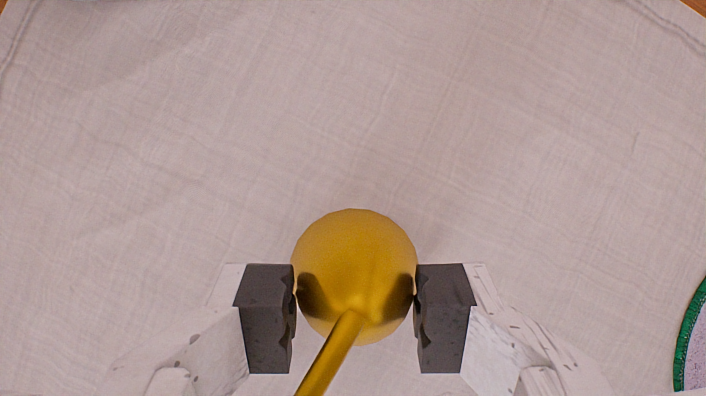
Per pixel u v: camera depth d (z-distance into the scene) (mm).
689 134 120
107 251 119
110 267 119
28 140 118
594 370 66
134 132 118
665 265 121
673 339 122
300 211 119
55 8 116
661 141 120
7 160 118
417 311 99
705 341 120
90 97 117
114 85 117
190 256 119
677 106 119
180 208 119
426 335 87
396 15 117
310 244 106
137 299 120
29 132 117
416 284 99
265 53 117
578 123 119
